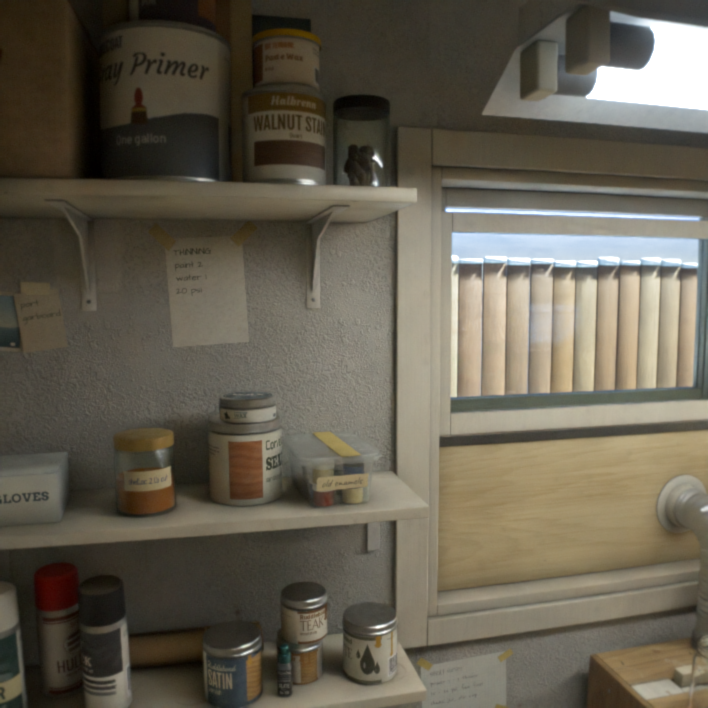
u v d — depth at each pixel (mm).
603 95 677
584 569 1313
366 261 1107
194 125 794
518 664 1249
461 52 1109
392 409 1142
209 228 1044
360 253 1103
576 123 1169
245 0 993
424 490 1155
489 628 1211
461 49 1108
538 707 1270
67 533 847
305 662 995
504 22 1121
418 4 1084
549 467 1272
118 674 918
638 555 1340
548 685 1270
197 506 956
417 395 1135
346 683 1005
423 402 1138
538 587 1261
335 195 814
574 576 1307
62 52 735
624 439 1305
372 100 840
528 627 1230
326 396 1113
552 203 1259
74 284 1006
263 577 1118
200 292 1049
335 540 1141
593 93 672
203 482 1080
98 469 1040
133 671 1032
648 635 1313
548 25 606
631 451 1311
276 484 985
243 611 1116
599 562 1319
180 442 1066
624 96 681
